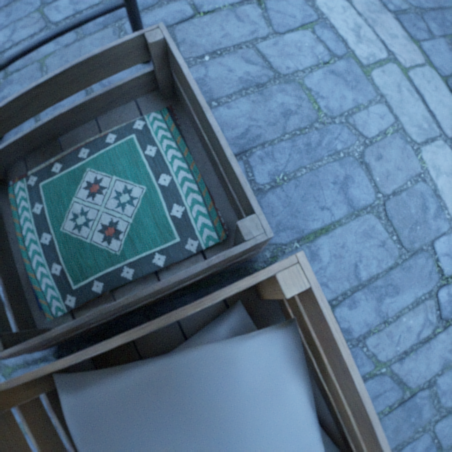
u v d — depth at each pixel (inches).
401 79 29.65
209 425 16.66
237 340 18.85
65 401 18.45
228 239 26.06
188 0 31.24
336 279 26.07
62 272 24.41
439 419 23.86
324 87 29.17
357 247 26.53
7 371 24.33
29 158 27.14
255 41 30.21
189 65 29.52
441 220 27.06
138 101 28.14
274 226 26.74
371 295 25.86
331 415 23.13
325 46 30.35
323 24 30.73
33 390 17.92
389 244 26.62
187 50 29.75
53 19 30.80
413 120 28.80
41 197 25.52
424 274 26.16
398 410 24.07
